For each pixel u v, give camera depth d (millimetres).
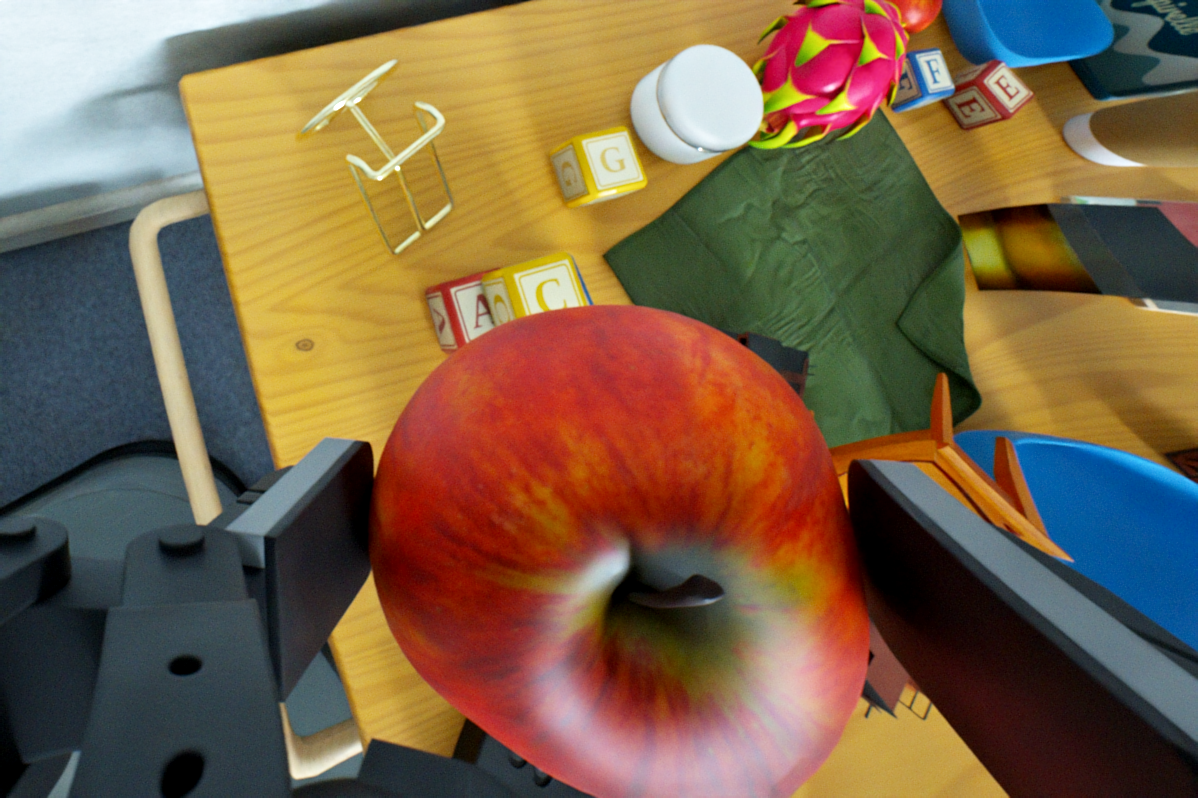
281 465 405
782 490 80
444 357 437
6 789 67
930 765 418
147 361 884
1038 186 565
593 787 83
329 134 466
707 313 474
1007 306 523
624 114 509
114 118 596
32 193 734
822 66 467
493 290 395
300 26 526
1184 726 61
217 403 884
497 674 81
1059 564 81
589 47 521
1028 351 514
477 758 350
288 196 449
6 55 434
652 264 477
